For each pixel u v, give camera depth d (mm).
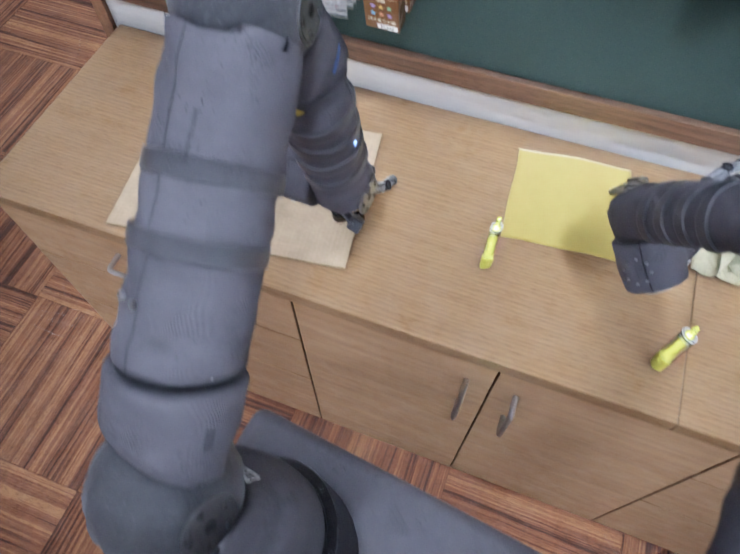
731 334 910
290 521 488
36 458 1627
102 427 405
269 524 475
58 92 2310
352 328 987
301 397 1469
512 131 1117
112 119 1148
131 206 1040
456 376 996
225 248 374
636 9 839
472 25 953
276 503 491
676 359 891
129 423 384
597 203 1032
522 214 1023
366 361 1093
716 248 576
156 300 375
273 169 389
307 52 425
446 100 1132
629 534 1417
